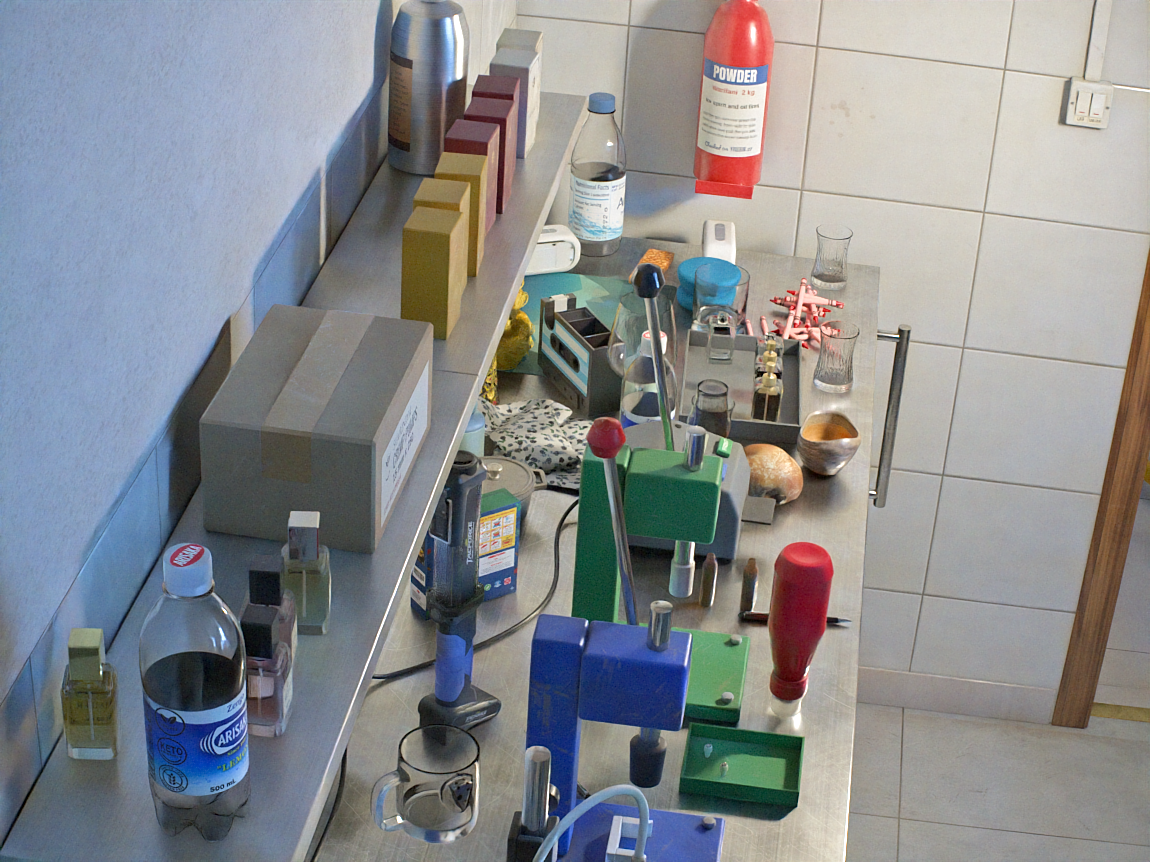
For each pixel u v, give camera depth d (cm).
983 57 337.0
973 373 365.1
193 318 182.0
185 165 173.6
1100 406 364.7
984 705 398.1
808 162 350.4
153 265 168.6
